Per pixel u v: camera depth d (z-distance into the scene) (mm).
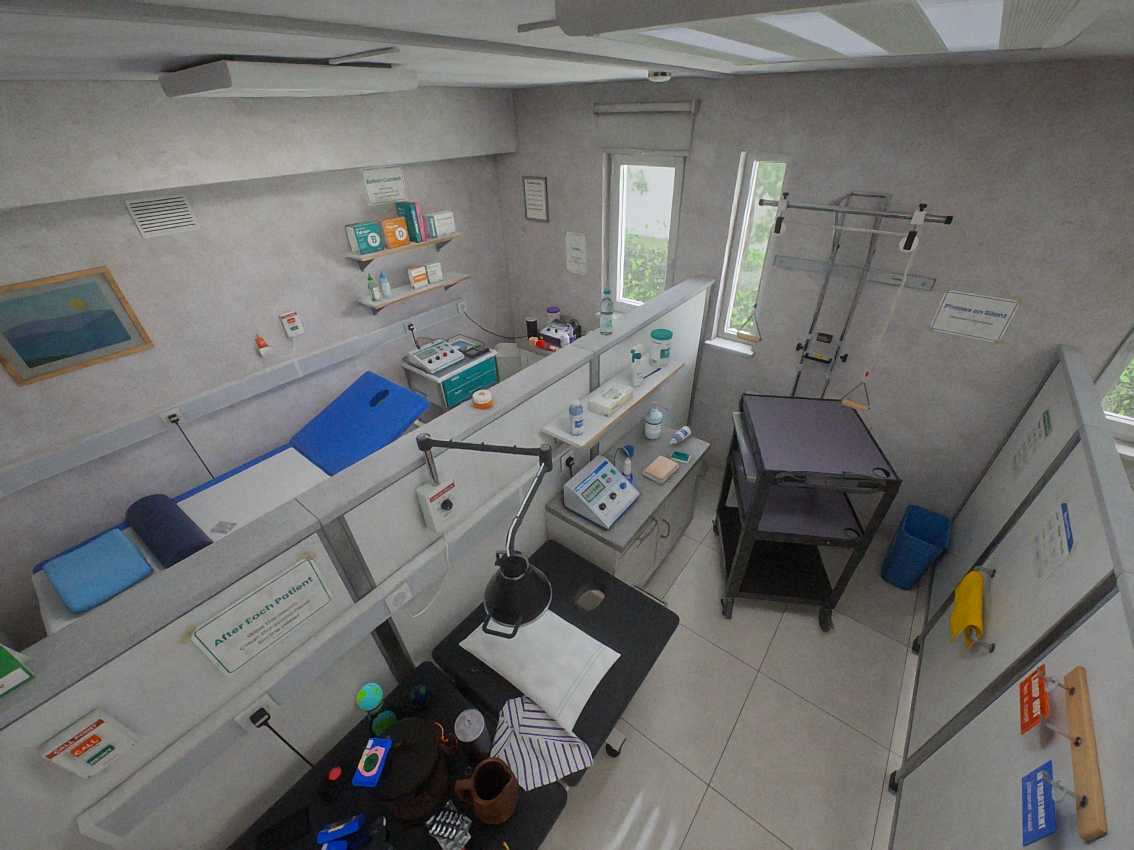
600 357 2091
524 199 3450
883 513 1949
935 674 1897
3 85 1471
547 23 929
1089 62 1595
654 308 2432
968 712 1471
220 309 2392
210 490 2466
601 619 1726
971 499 2430
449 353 3302
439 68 1739
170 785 1067
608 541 1955
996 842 1066
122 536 2072
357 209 2777
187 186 2117
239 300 2447
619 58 1550
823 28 605
